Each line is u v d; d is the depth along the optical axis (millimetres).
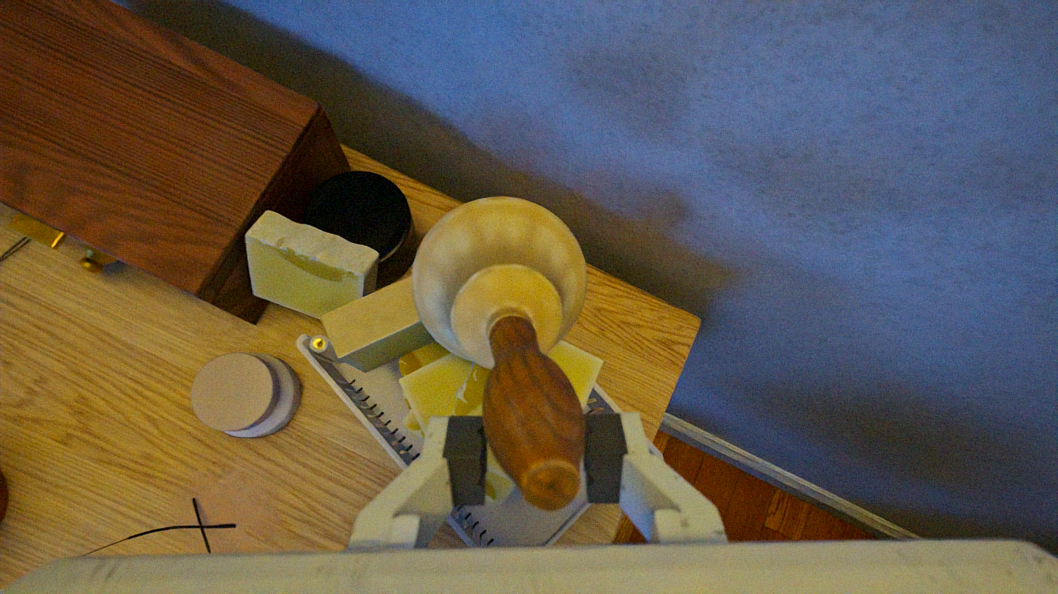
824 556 103
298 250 362
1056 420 415
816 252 354
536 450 119
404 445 414
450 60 342
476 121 394
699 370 714
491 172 458
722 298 481
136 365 431
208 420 377
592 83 302
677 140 314
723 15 228
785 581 99
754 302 460
